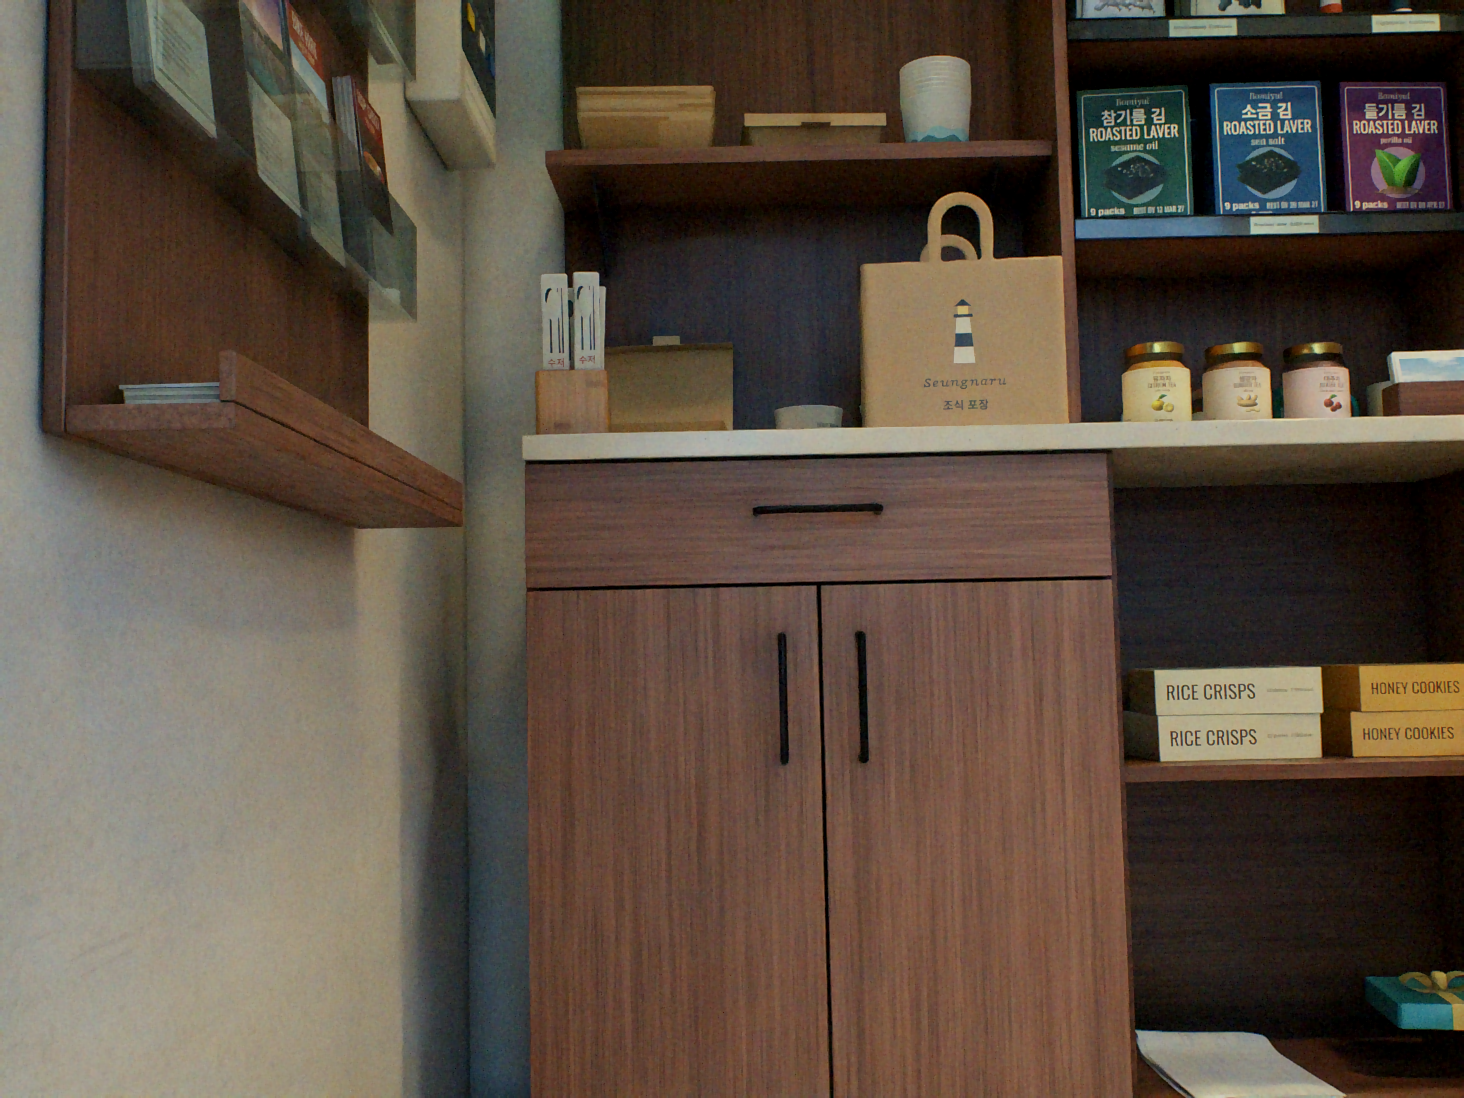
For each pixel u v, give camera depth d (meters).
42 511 0.803
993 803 1.591
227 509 1.094
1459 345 1.915
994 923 1.581
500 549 2.055
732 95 2.089
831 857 1.588
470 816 2.027
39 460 0.800
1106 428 1.613
